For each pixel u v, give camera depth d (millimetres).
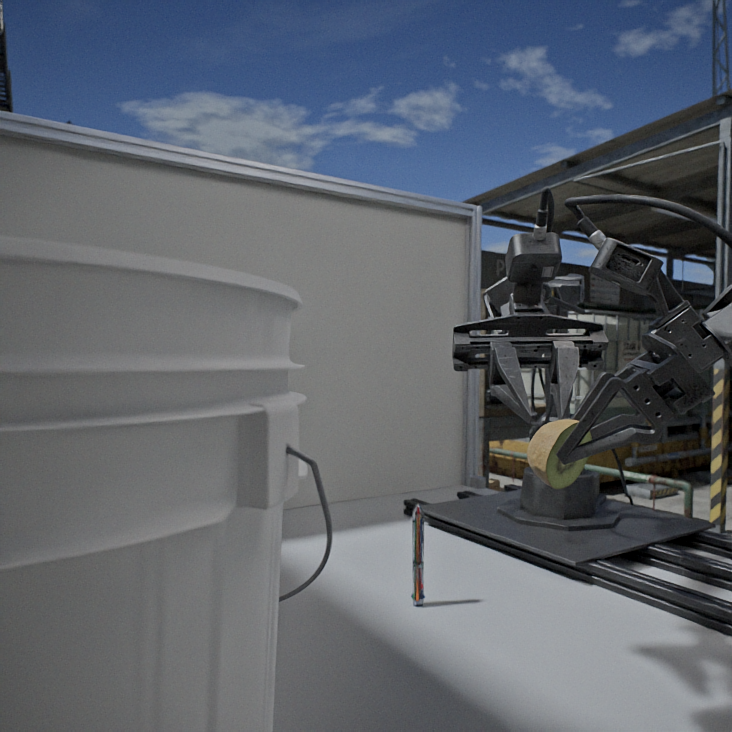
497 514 1122
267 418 229
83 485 179
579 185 5510
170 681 207
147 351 192
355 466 1381
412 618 752
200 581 216
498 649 674
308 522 1187
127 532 186
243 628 243
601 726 534
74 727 182
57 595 176
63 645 178
